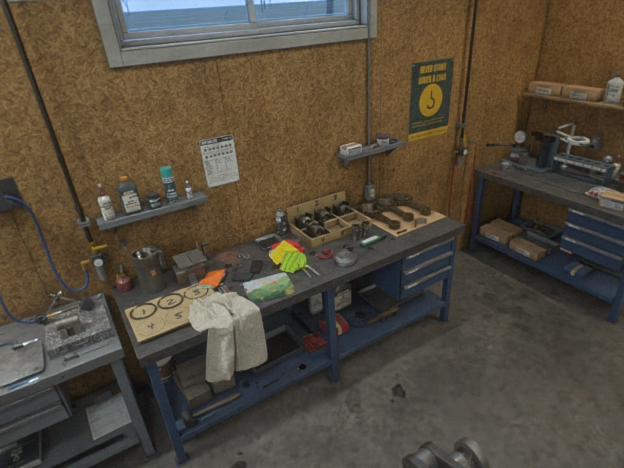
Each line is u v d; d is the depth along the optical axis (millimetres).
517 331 3455
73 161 2318
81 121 2267
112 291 2709
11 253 2329
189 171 2678
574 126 3876
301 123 2971
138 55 2280
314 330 3259
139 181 2540
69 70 2156
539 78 4112
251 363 2540
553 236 4260
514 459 2526
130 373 3005
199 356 2826
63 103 2195
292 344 3135
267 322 3369
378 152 3246
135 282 2718
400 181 3704
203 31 2494
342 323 3210
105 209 2404
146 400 3041
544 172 3943
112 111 2326
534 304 3736
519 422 2737
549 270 3822
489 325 3533
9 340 2308
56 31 2071
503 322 3556
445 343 3378
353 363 3245
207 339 2302
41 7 2008
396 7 3023
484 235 4389
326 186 3296
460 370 3131
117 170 2452
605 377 3012
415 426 2747
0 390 2021
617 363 3117
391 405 2896
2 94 2053
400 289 3105
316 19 2865
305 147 3062
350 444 2660
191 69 2457
